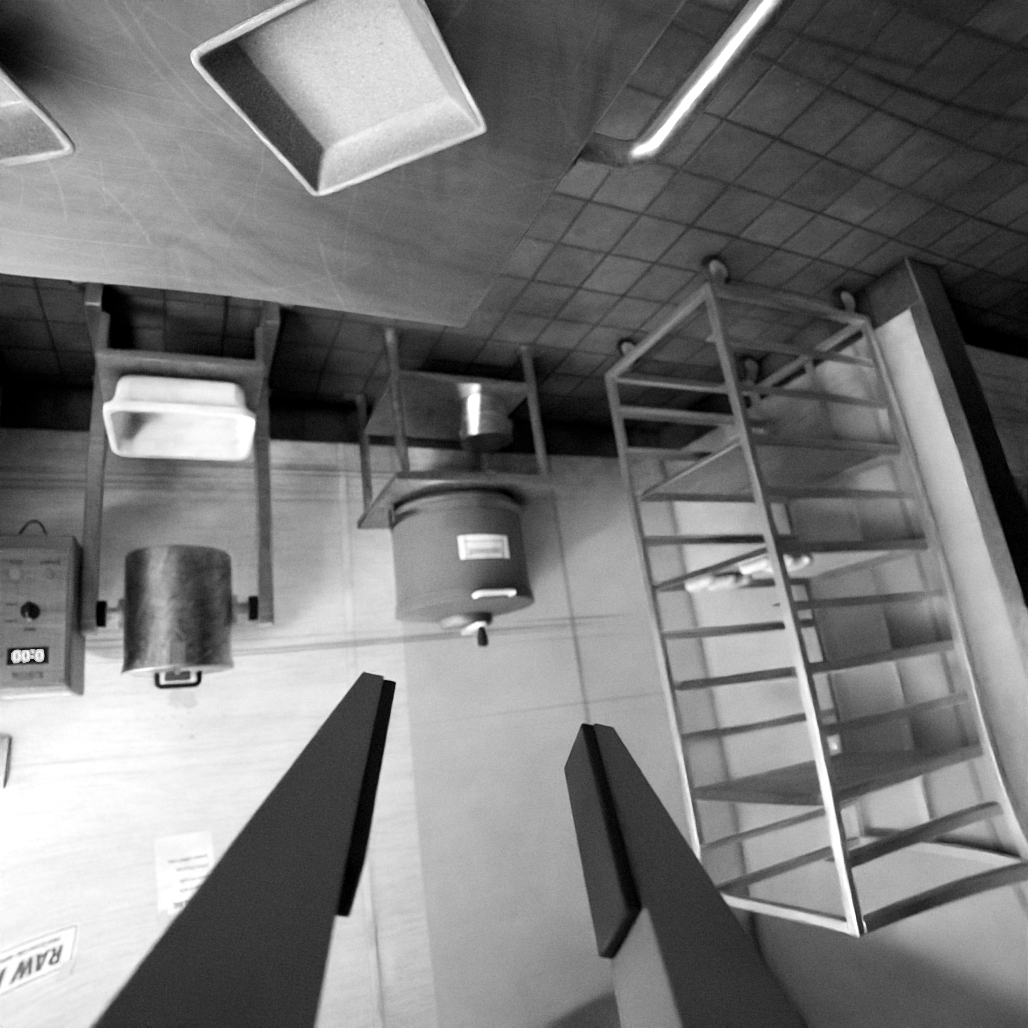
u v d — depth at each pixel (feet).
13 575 4.987
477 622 6.666
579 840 0.295
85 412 6.940
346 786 0.248
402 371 6.697
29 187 0.976
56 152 0.852
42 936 5.475
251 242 1.174
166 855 5.991
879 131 4.900
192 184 1.025
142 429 6.118
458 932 6.825
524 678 8.043
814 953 7.378
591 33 0.866
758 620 8.376
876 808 6.781
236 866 0.201
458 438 8.343
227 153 0.979
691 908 0.237
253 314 6.233
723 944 0.225
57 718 5.990
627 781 0.298
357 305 1.391
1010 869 5.195
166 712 6.405
